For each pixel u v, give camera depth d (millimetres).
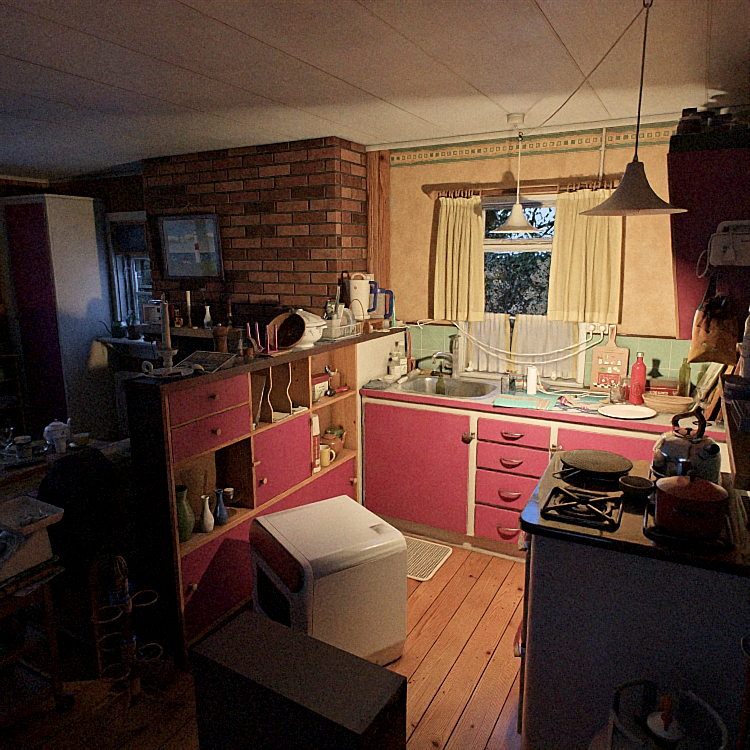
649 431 2514
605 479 1827
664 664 1466
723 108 2640
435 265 3345
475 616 2506
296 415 2683
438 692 2072
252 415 2483
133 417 2069
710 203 1985
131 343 4546
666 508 1462
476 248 3237
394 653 2217
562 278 3056
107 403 4896
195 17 1610
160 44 1814
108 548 2214
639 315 2969
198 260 3850
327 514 2321
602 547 1472
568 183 3022
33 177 4859
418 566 2898
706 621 1403
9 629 1958
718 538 1435
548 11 1582
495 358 3434
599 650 1534
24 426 4836
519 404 2780
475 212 3193
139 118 2790
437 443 3000
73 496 1979
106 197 4695
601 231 2908
